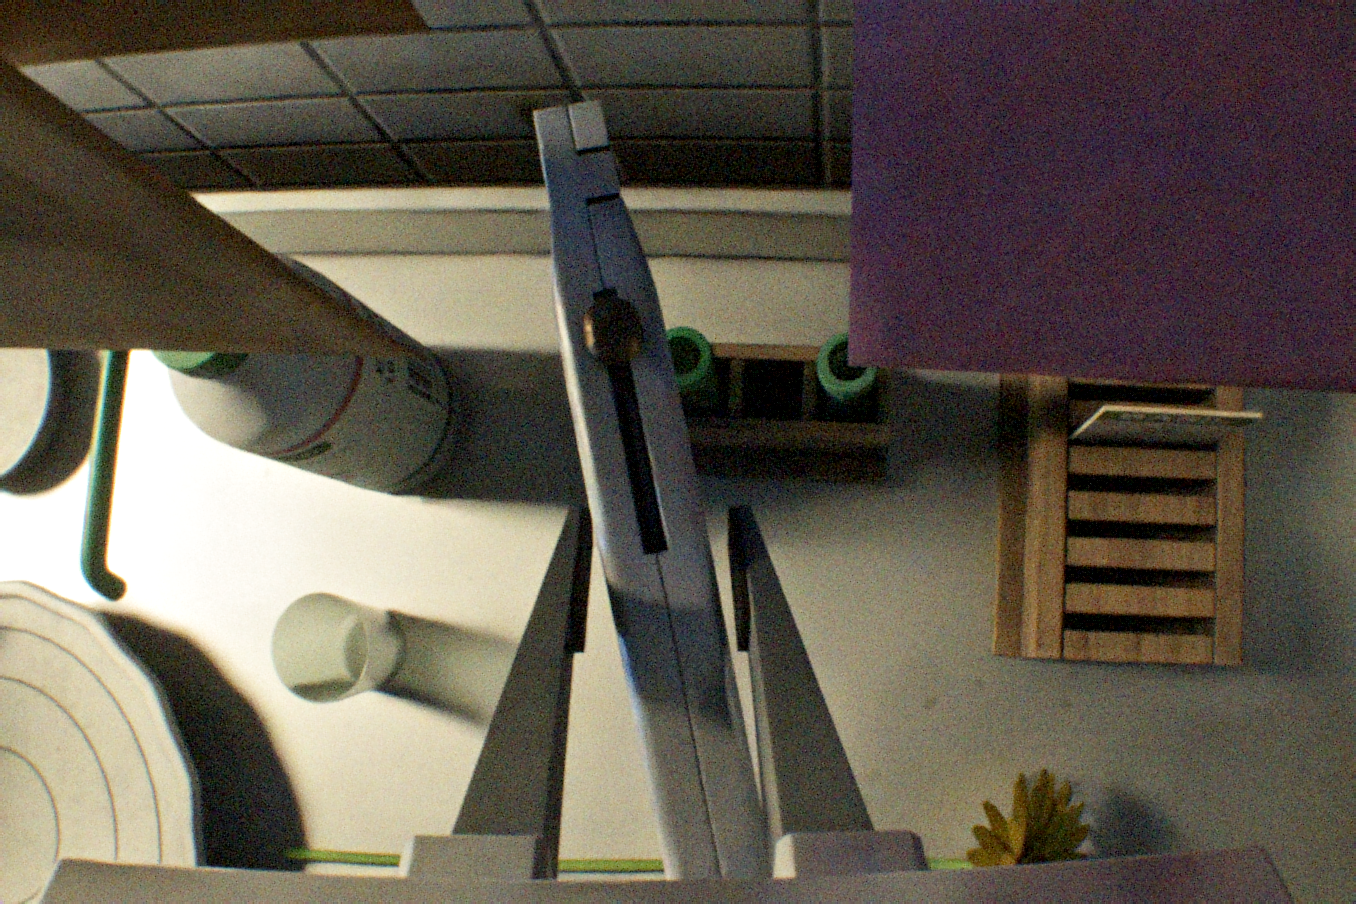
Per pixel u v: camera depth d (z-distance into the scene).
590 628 0.503
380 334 0.162
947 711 0.477
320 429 0.401
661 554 0.189
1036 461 0.456
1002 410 0.487
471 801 0.139
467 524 0.518
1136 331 0.156
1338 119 0.087
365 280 0.545
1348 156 0.093
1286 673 0.460
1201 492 0.460
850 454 0.493
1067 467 0.450
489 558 0.514
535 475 0.517
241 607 0.526
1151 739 0.464
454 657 0.508
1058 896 0.107
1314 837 0.447
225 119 0.488
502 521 0.516
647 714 0.189
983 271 0.137
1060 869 0.110
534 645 0.169
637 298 0.196
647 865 0.477
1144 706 0.466
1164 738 0.463
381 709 0.509
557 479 0.516
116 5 0.161
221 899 0.104
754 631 0.176
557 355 0.525
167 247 0.126
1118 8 0.076
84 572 0.304
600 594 0.505
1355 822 0.445
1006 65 0.086
